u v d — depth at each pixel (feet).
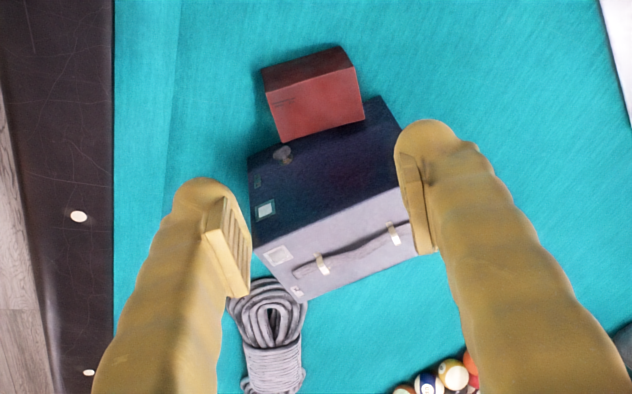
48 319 1.556
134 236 1.333
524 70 1.337
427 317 2.249
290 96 1.074
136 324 0.372
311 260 1.104
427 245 0.492
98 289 1.466
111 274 1.429
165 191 1.401
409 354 2.497
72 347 1.659
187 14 1.054
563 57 1.331
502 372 0.243
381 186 1.010
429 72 1.282
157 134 1.114
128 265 1.413
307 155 1.228
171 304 0.382
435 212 0.427
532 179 1.679
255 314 1.811
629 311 2.641
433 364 2.646
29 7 0.873
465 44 1.242
